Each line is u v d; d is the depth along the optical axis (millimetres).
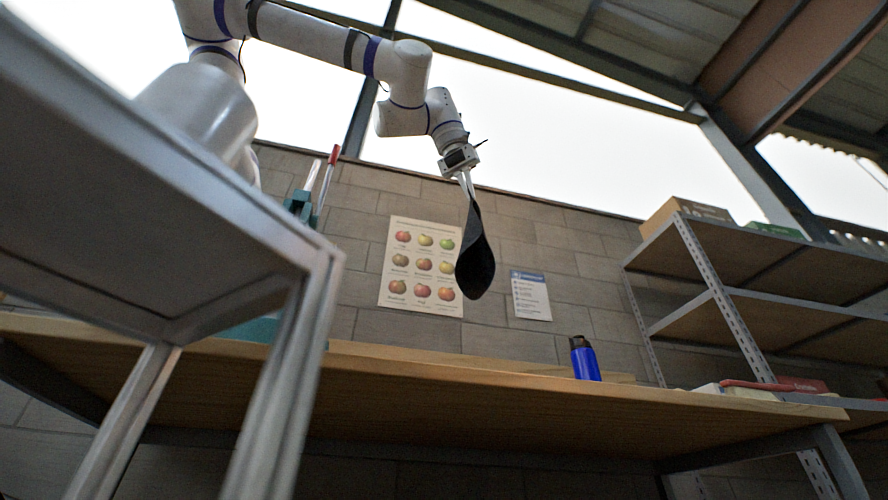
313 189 2066
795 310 1716
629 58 5371
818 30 3904
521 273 2060
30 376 695
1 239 447
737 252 2095
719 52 5123
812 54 3927
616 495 1453
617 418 962
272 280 477
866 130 6322
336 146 1518
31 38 262
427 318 1740
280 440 329
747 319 1792
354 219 2005
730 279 2310
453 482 1339
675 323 1835
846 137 5809
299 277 431
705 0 4716
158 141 320
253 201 388
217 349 676
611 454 1364
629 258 2135
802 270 2222
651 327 1879
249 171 627
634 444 1218
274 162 2120
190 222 416
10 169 359
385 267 1854
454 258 2005
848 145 5591
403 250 1950
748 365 2067
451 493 1316
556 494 1401
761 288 2386
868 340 1958
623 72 4951
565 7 5139
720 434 1088
